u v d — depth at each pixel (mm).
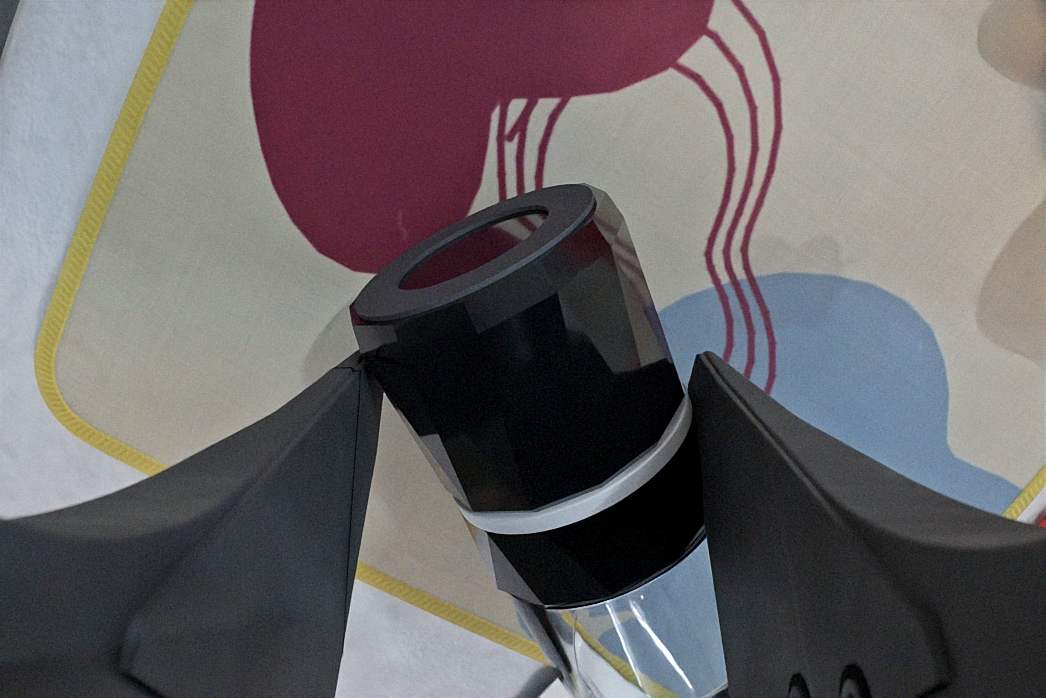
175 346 177
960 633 61
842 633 82
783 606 102
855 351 176
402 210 166
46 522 72
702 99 157
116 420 184
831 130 158
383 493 190
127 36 156
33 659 52
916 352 175
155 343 177
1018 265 168
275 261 170
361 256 169
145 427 185
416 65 155
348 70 156
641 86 156
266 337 176
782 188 163
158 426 185
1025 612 52
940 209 164
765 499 109
